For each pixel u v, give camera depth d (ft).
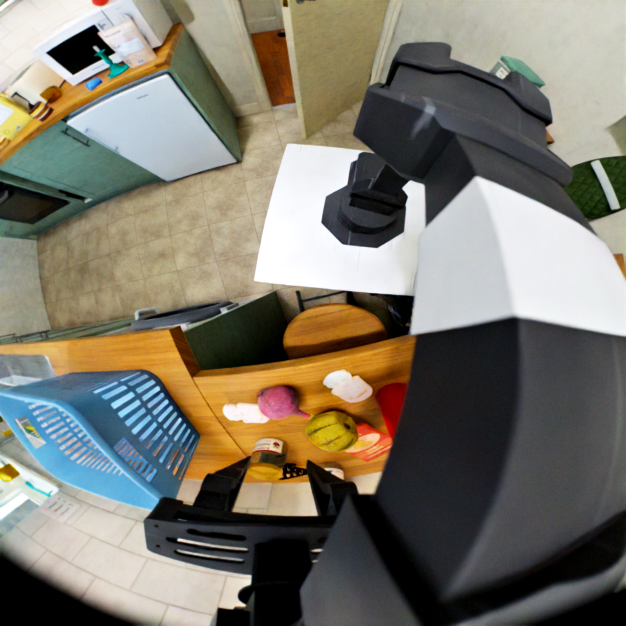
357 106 4.492
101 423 0.487
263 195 4.197
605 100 0.877
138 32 0.804
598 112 1.023
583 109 1.148
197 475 0.981
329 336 1.964
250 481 1.012
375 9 1.671
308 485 1.010
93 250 3.864
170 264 3.985
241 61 2.626
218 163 3.931
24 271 3.157
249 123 4.307
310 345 1.945
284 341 1.942
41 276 3.650
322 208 1.677
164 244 4.005
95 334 1.759
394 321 4.155
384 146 0.224
